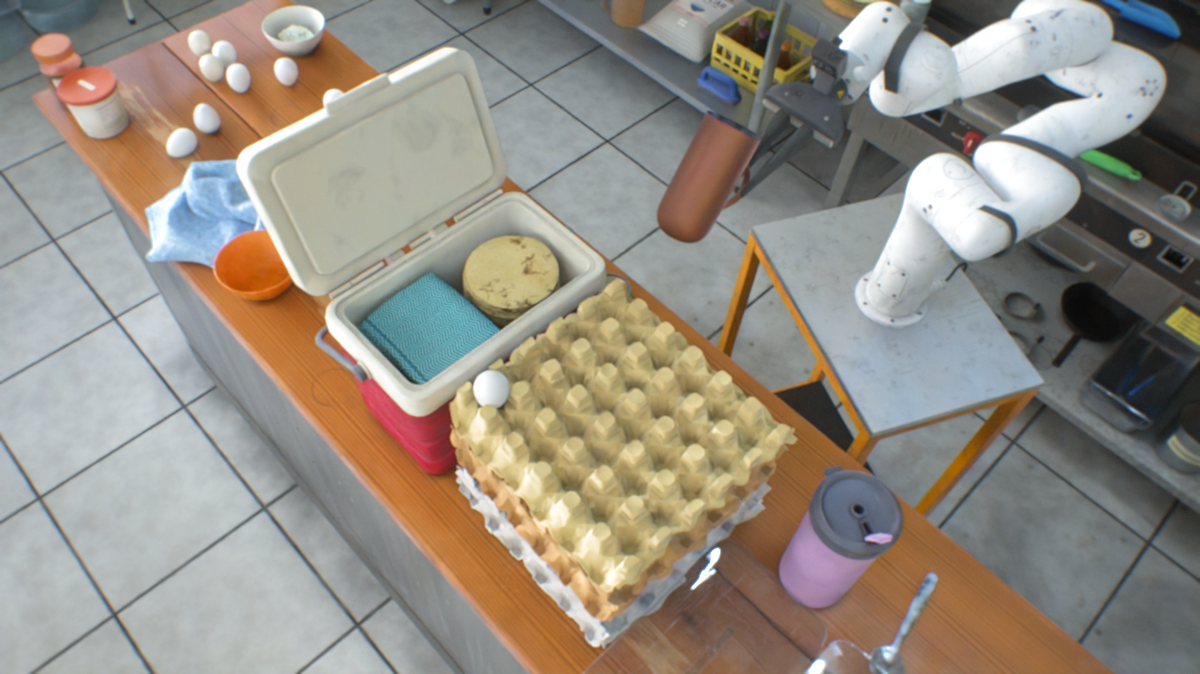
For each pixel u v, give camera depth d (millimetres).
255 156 985
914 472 2331
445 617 1601
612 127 3078
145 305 2543
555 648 1093
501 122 3068
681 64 2893
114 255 2647
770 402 1317
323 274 1091
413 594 1761
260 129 1618
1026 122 1316
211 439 2299
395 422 1164
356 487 1520
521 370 1072
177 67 1711
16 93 3054
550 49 3320
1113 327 2389
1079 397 2253
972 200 1260
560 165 2955
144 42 3246
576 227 2793
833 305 1535
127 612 2028
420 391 1032
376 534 1670
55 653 1968
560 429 1014
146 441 2288
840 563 1005
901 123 2103
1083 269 1915
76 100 1509
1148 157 1762
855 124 2207
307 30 1770
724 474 965
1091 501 2303
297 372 1313
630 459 981
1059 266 2509
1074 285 2421
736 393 1076
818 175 2981
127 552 2112
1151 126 1794
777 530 1197
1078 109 1294
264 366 1332
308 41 1698
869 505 999
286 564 2112
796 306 1538
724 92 2762
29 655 1963
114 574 2079
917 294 1461
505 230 1248
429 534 1173
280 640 2007
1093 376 2166
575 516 946
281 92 1680
